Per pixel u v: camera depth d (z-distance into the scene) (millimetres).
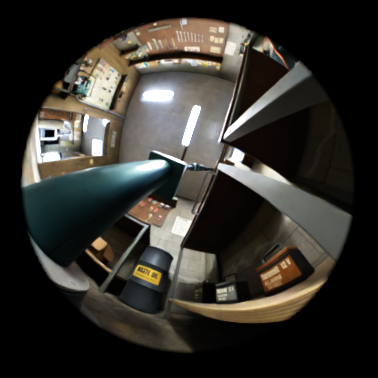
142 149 2570
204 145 2295
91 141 2703
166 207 2035
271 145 297
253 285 255
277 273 88
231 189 573
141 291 309
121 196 163
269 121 92
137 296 260
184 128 2194
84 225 69
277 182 91
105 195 121
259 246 418
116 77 846
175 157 2531
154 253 684
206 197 586
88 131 2507
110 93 1106
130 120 2230
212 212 659
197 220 651
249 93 223
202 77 1458
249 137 312
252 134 303
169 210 2057
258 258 367
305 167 230
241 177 211
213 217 674
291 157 283
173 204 2215
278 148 291
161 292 387
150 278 439
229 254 688
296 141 240
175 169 538
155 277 467
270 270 113
